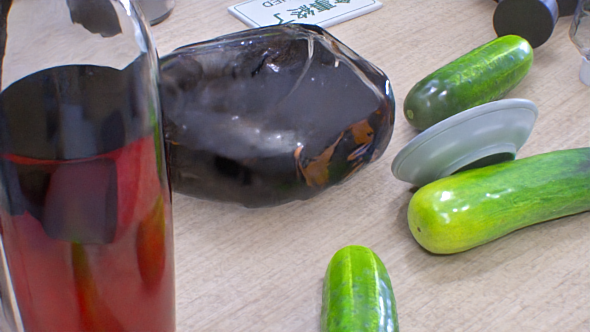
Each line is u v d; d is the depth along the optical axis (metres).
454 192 0.599
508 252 0.625
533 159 0.632
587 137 0.723
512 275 0.608
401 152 0.619
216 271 0.608
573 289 0.599
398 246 0.628
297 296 0.592
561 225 0.646
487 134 0.605
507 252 0.625
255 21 0.841
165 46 0.817
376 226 0.643
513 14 0.787
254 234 0.635
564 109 0.751
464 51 0.816
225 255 0.619
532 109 0.625
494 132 0.607
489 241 0.619
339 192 0.670
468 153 0.612
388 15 0.862
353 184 0.677
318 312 0.582
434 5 0.877
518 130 0.619
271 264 0.613
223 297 0.591
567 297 0.594
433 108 0.699
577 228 0.643
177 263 0.613
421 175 0.629
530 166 0.626
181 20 0.851
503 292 0.597
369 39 0.830
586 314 0.583
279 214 0.651
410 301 0.590
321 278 0.604
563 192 0.625
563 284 0.603
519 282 0.603
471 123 0.600
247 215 0.650
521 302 0.590
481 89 0.717
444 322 0.577
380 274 0.555
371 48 0.818
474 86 0.714
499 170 0.619
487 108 0.599
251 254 0.620
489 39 0.832
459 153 0.611
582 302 0.591
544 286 0.601
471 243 0.604
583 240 0.634
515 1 0.781
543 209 0.623
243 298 0.590
